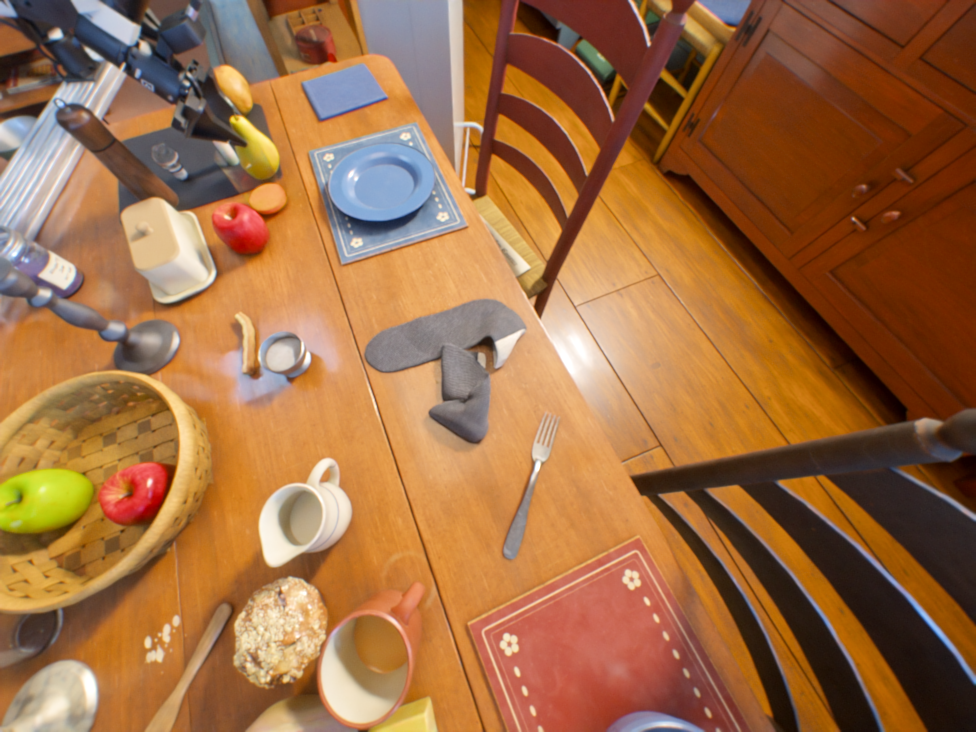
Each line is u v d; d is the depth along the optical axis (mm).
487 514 428
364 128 701
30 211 616
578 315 1371
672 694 356
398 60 1043
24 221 608
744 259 1438
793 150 1130
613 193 1597
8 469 430
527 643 375
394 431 470
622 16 505
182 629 396
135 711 369
